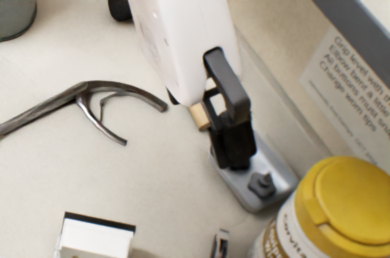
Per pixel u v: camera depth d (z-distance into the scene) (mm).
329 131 781
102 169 831
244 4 872
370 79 691
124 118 881
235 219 800
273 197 817
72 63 933
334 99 754
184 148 858
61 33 967
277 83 846
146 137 865
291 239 639
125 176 827
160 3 409
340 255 590
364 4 440
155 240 776
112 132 857
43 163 830
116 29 979
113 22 988
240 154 468
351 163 623
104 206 799
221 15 417
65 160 835
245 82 895
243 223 797
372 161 722
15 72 916
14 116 856
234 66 436
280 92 838
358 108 720
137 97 900
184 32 415
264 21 841
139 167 836
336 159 636
